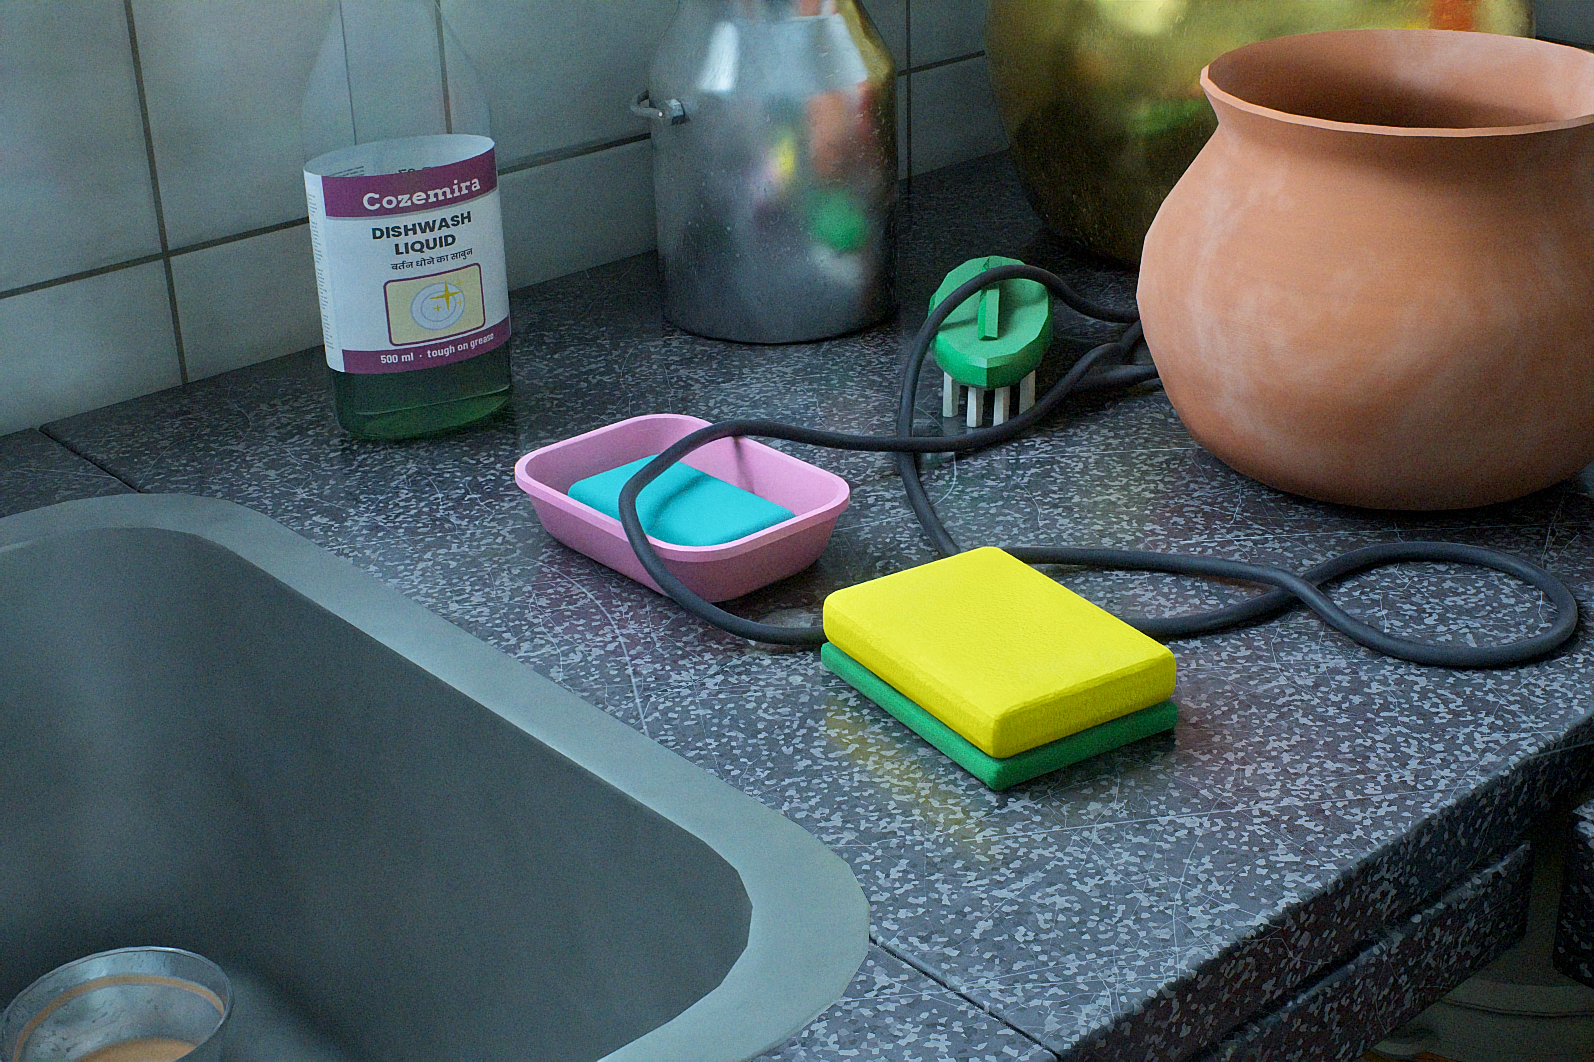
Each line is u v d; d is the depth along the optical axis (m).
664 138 1.026
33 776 0.891
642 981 0.704
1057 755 0.688
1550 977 1.061
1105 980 0.595
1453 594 0.792
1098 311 1.029
